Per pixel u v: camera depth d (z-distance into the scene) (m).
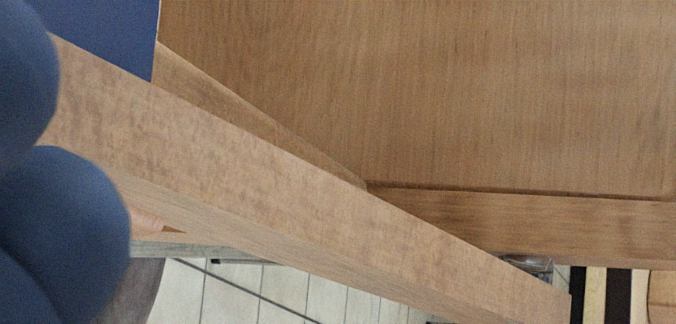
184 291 2.654
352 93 0.700
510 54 0.691
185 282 2.657
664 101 0.677
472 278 0.548
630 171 0.675
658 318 2.005
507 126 0.686
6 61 0.109
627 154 0.676
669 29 0.681
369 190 0.673
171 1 0.720
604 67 0.683
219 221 0.382
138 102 0.321
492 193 0.665
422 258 0.496
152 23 0.401
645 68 0.680
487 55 0.692
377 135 0.695
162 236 0.703
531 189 0.680
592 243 0.655
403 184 0.690
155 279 2.485
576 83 0.684
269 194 0.384
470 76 0.692
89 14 0.366
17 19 0.111
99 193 0.126
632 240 0.652
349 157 0.696
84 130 0.302
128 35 0.387
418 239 0.491
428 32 0.698
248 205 0.373
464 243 0.537
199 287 2.720
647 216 0.653
